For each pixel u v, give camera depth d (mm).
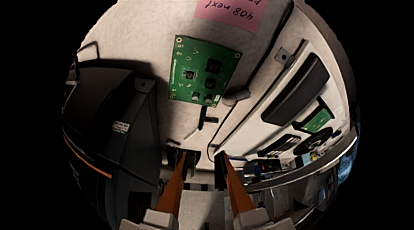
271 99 165
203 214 455
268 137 266
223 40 114
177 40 99
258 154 343
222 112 217
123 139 79
